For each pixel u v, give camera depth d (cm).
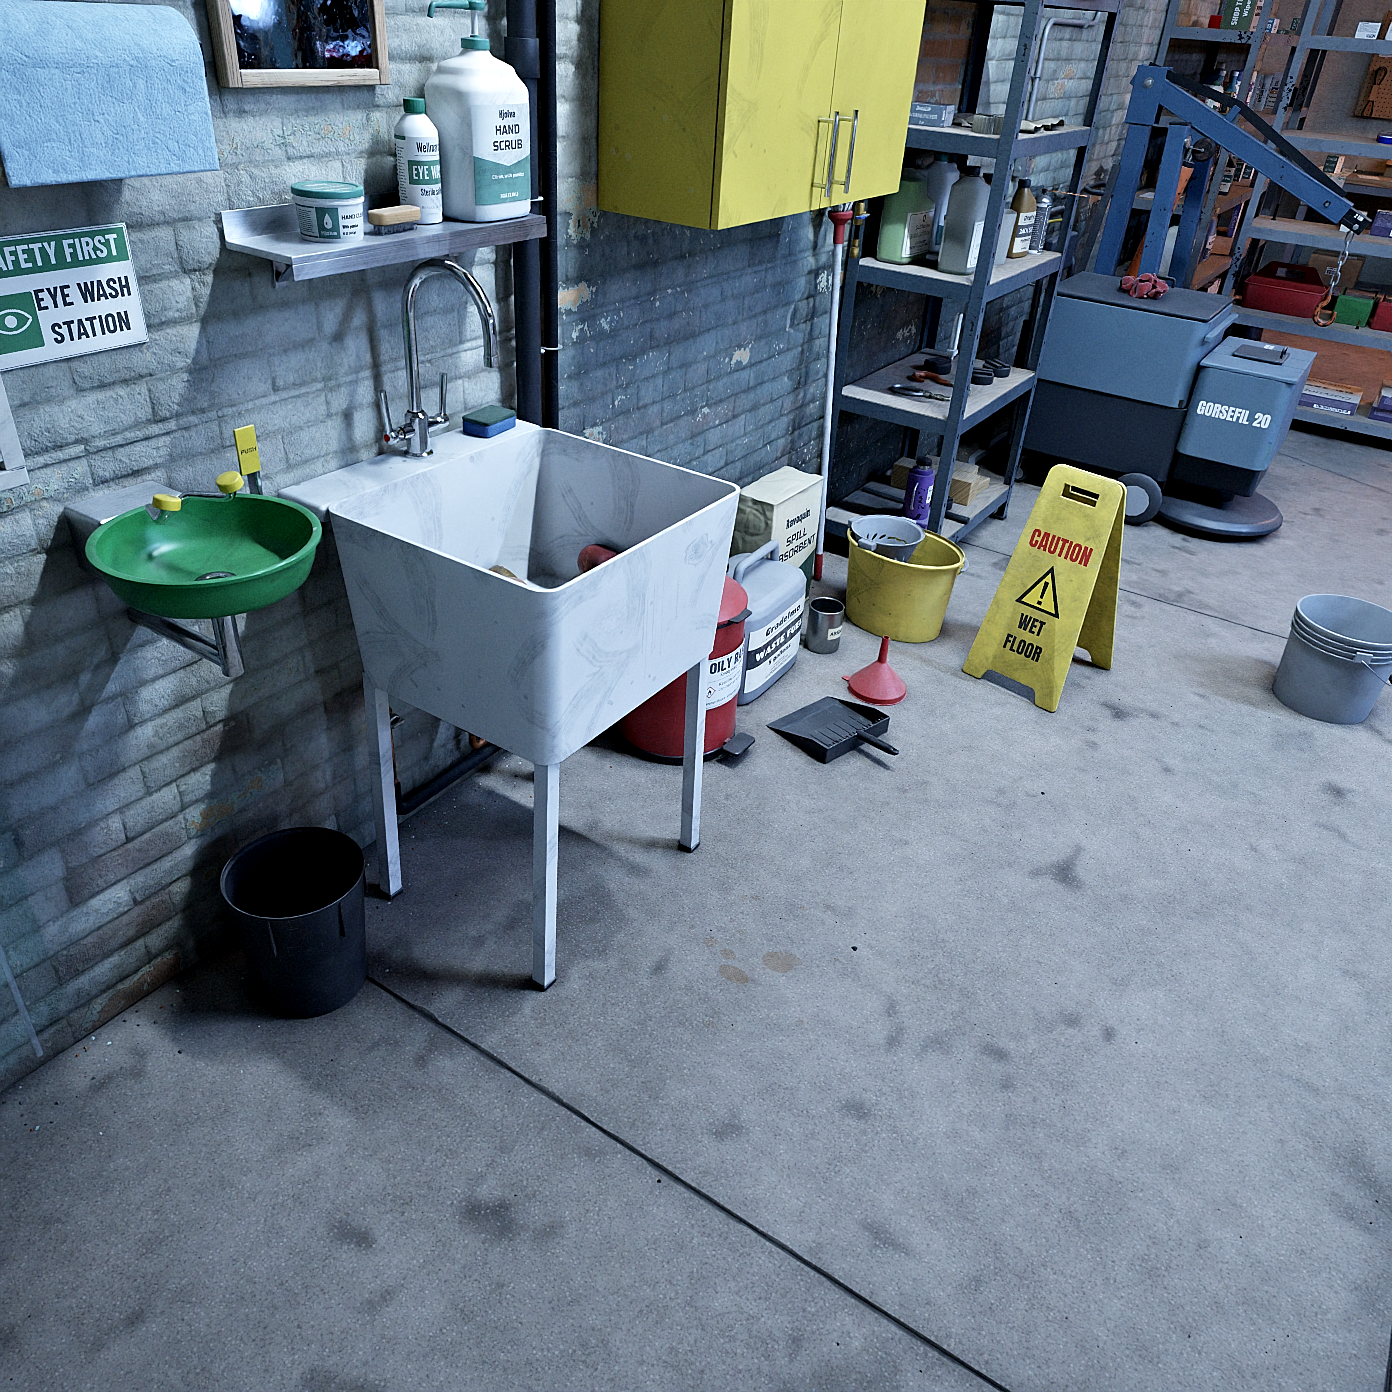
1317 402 527.1
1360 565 402.0
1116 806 268.0
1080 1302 163.2
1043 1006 212.0
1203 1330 160.9
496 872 234.3
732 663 262.3
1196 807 269.7
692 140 211.6
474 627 172.3
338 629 209.9
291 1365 149.1
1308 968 225.2
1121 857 251.6
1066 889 241.1
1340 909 241.2
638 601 182.0
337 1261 161.5
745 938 222.4
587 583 166.5
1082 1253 169.8
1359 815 271.1
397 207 175.6
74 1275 157.4
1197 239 557.6
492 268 211.3
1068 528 293.3
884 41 246.7
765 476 325.8
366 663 194.9
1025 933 228.7
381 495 190.0
